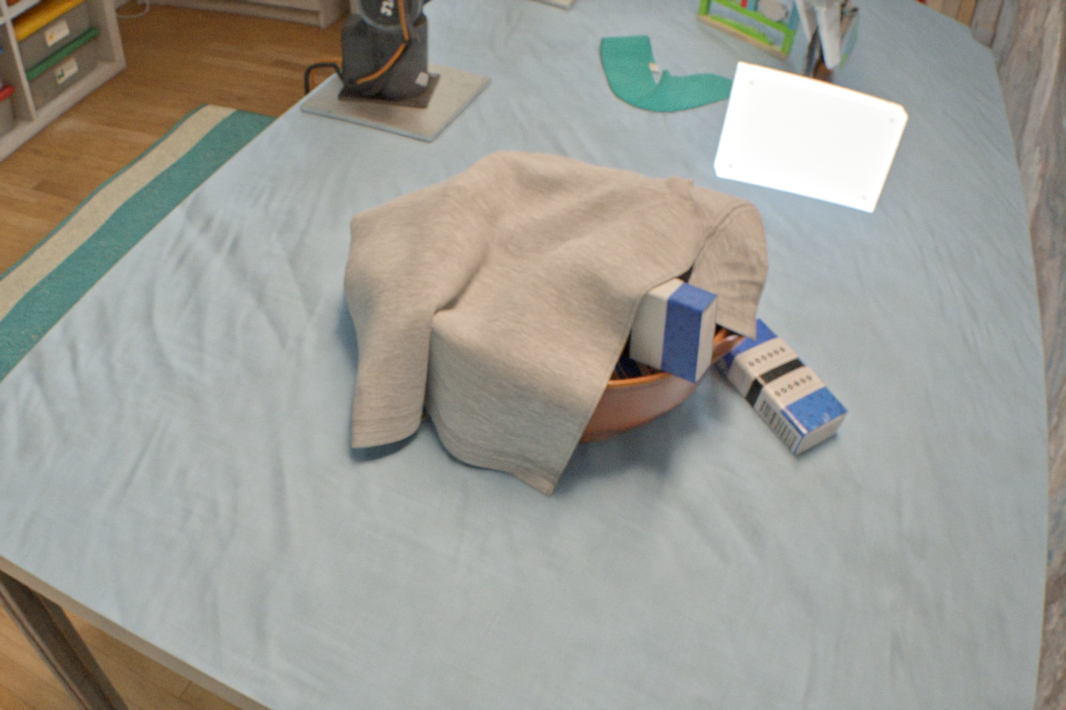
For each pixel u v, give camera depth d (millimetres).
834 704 509
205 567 576
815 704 510
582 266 527
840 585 553
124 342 684
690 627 542
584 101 863
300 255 729
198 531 590
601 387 530
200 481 611
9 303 1789
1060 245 667
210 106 2170
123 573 575
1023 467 601
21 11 1892
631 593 556
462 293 593
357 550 579
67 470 621
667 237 518
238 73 2285
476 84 865
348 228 746
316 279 712
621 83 882
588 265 525
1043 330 684
